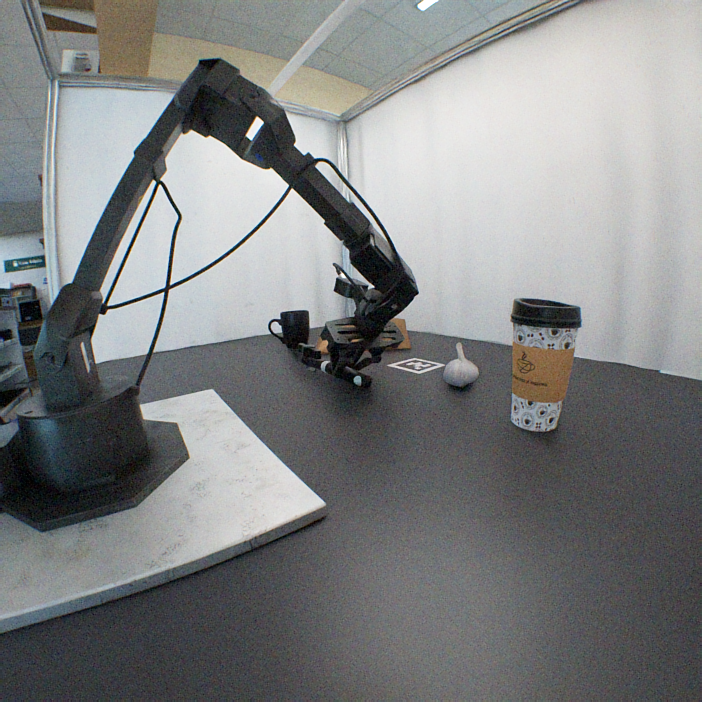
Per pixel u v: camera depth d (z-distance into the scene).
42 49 0.426
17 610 0.104
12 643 0.094
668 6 0.285
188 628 0.132
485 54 0.643
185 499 0.230
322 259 1.284
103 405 0.231
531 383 0.329
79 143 0.669
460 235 0.896
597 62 0.438
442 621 0.138
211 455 0.302
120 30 0.633
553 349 0.305
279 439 0.366
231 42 1.873
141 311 0.912
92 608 0.131
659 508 0.179
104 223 0.224
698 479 0.194
